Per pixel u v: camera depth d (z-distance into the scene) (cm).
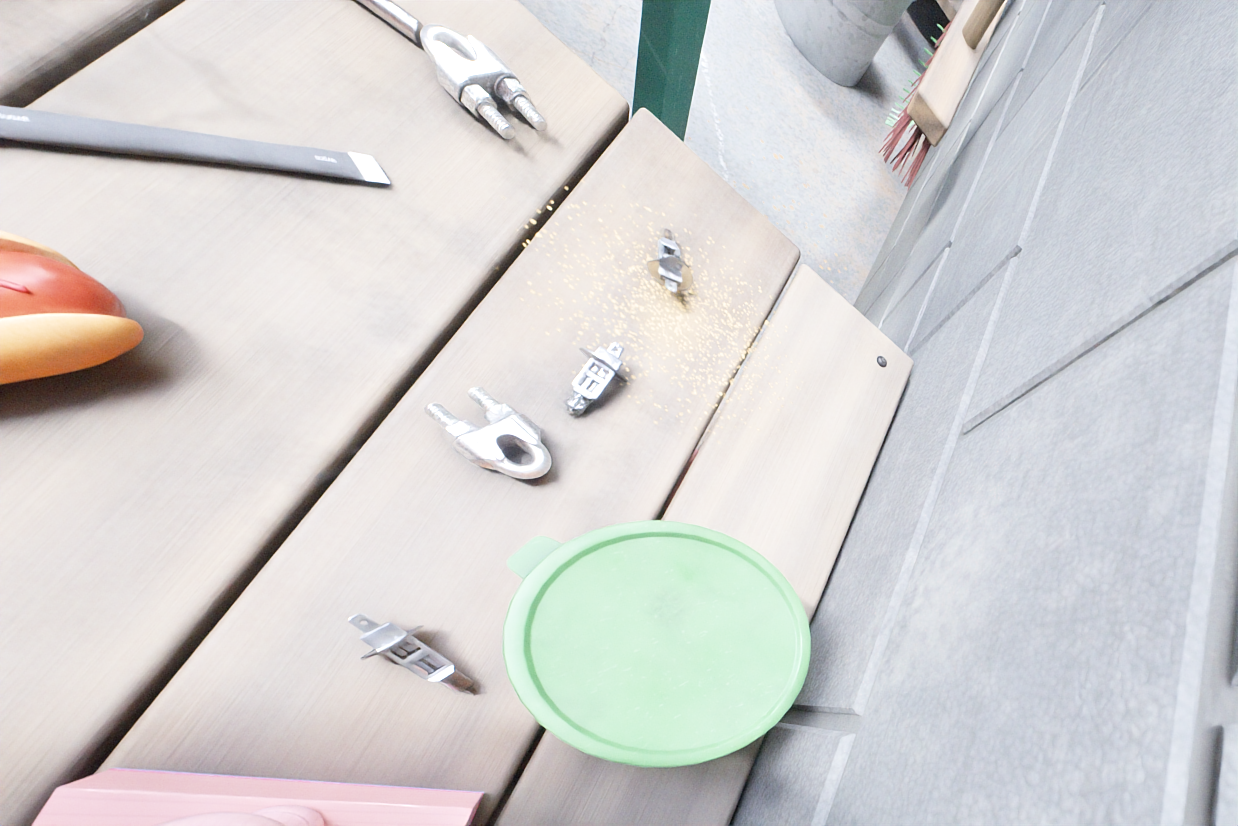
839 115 115.7
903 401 45.4
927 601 25.7
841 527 39.4
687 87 56.8
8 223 17.8
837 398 39.9
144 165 19.7
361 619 21.8
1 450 17.5
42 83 18.6
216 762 20.0
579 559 21.0
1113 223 27.4
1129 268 24.0
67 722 18.0
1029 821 14.9
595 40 84.0
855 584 35.0
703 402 33.1
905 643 25.6
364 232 23.5
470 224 26.0
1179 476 16.0
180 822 14.6
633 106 59.2
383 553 23.3
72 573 18.2
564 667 20.4
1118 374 20.9
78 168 18.8
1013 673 18.2
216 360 20.6
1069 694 15.7
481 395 25.0
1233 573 13.7
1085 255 28.5
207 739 19.8
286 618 21.3
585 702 20.8
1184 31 30.9
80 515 18.4
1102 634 15.7
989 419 30.5
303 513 22.3
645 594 22.5
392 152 24.3
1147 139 28.5
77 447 18.4
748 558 25.5
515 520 26.4
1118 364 21.2
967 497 27.2
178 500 19.8
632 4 88.1
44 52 18.5
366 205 23.6
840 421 39.9
